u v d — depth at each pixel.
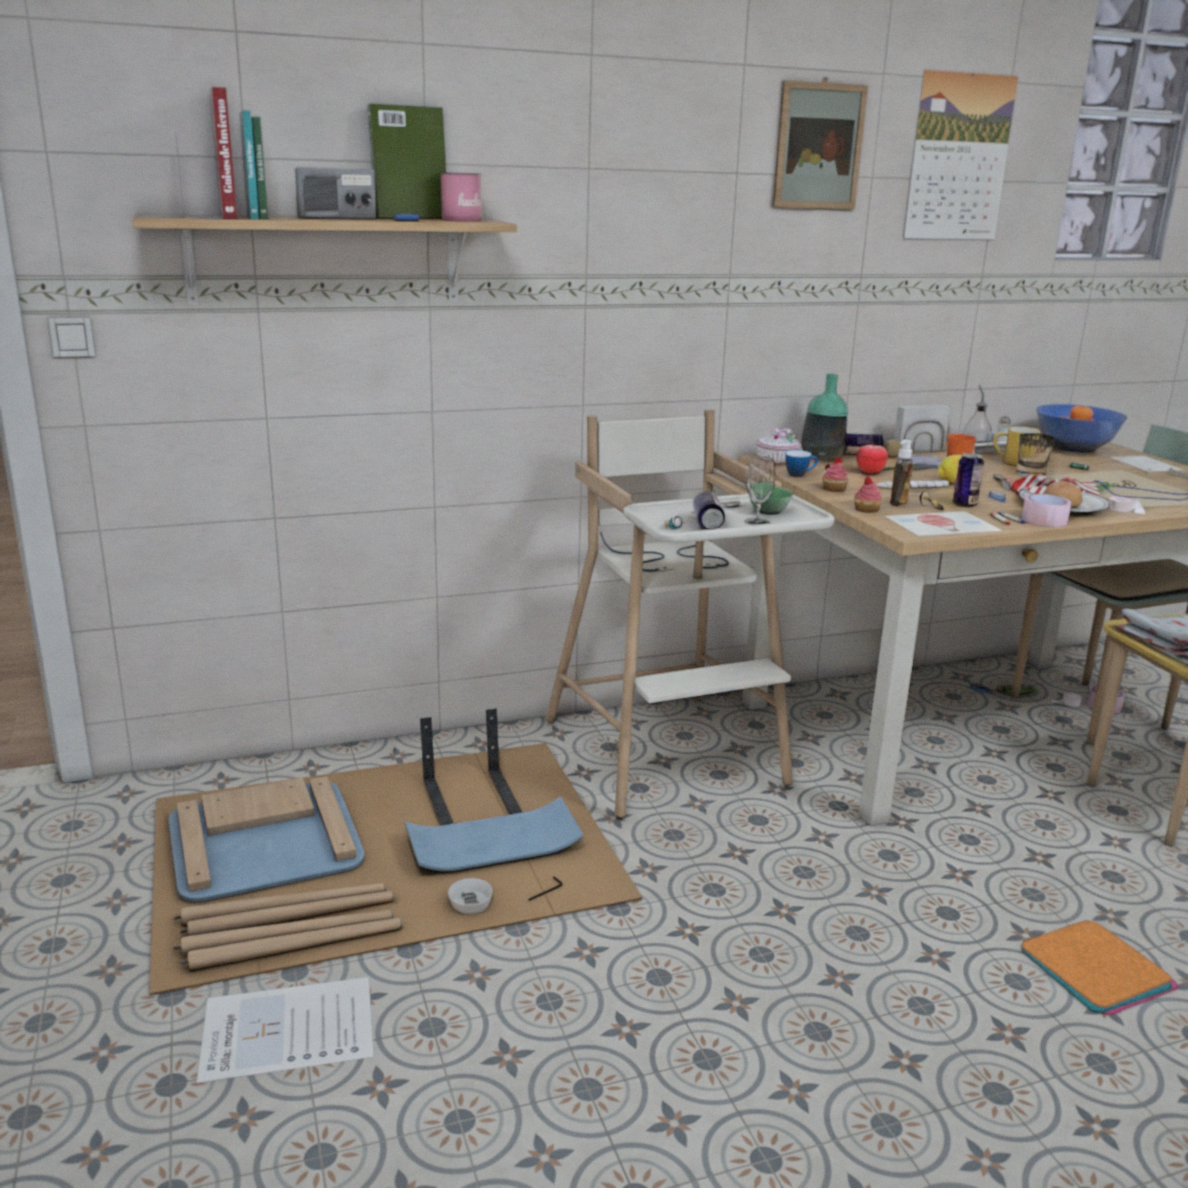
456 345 2.724
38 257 2.361
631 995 2.112
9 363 2.404
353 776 2.826
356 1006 2.063
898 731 2.609
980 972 2.201
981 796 2.834
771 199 2.862
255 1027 2.005
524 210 2.664
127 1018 2.018
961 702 3.344
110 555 2.625
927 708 3.299
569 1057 1.960
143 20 2.275
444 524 2.876
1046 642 3.555
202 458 2.618
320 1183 1.703
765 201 2.859
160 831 2.570
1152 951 2.277
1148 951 2.276
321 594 2.832
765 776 2.898
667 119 2.702
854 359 3.109
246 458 2.651
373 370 2.678
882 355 3.135
